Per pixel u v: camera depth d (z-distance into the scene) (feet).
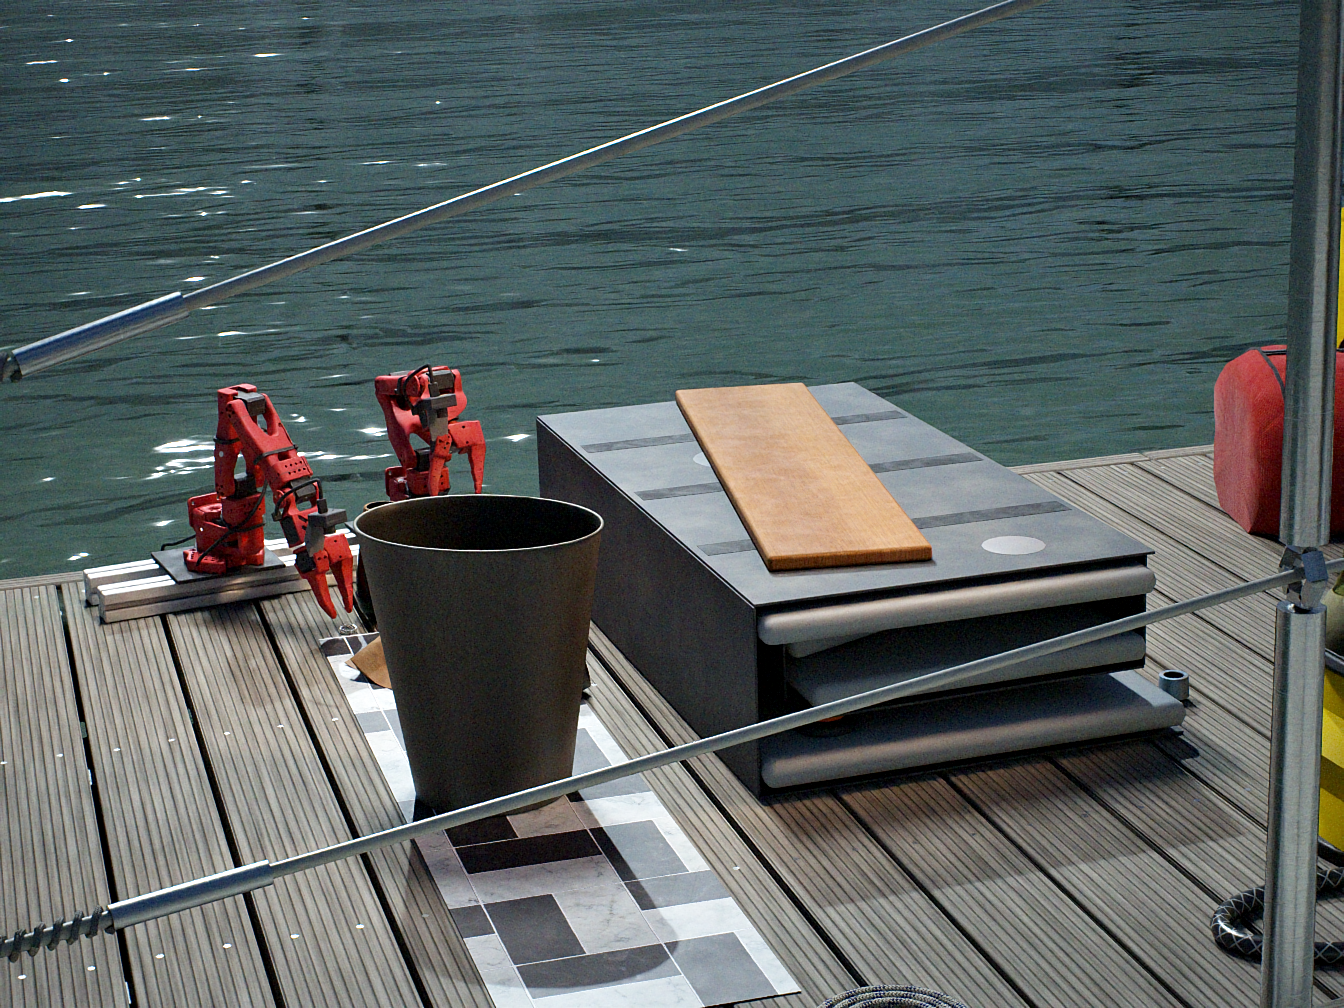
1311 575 3.660
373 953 7.569
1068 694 9.087
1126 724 8.910
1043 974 7.291
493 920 7.748
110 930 2.921
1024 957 7.400
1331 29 3.455
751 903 7.817
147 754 9.222
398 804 8.667
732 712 8.772
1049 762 8.921
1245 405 11.335
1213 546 11.258
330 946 7.625
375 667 9.876
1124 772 8.739
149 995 7.351
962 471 9.942
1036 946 7.467
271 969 7.558
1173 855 8.056
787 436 10.333
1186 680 9.348
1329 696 8.093
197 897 2.960
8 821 8.656
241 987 7.381
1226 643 10.003
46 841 8.477
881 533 8.955
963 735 8.749
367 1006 7.238
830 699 8.594
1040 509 9.385
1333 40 3.459
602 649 10.177
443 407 10.526
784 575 8.711
